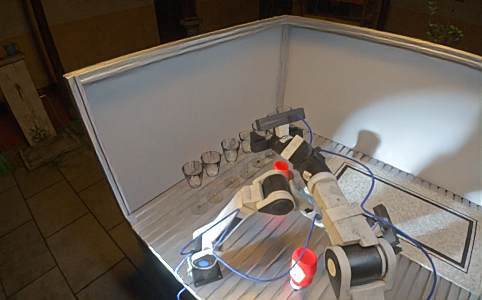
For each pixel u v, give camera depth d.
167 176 1.051
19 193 2.244
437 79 0.888
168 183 1.072
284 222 0.941
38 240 1.850
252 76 1.188
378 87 1.058
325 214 0.436
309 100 1.323
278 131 0.647
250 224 0.937
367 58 1.032
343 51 1.087
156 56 0.764
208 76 0.989
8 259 1.703
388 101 1.056
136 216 0.973
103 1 4.090
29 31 3.478
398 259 0.820
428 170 1.065
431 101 0.938
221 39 0.919
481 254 0.786
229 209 0.627
